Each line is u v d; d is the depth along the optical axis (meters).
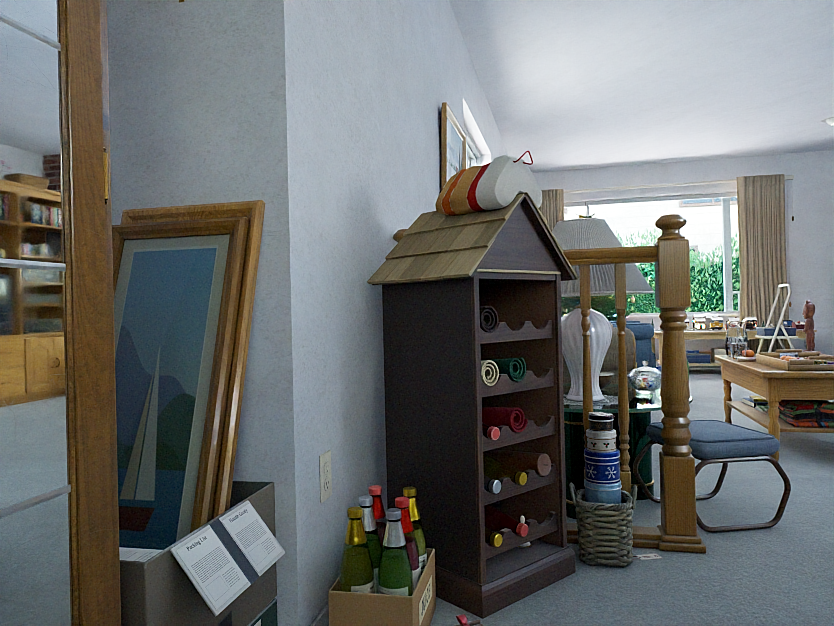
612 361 2.876
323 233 1.573
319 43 1.579
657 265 1.980
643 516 2.268
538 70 4.524
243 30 1.403
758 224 7.225
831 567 1.797
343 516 1.662
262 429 1.395
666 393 1.973
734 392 5.315
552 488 1.822
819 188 7.192
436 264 1.658
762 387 3.080
